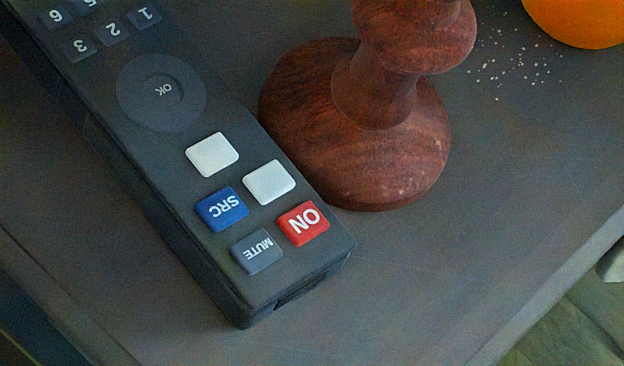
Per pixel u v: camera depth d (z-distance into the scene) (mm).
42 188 597
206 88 612
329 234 594
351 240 596
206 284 589
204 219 582
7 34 619
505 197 654
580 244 652
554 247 648
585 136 681
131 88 600
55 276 581
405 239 630
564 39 688
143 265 593
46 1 611
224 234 582
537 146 671
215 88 613
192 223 581
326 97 630
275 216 592
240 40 656
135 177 593
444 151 646
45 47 602
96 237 593
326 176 623
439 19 574
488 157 661
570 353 1251
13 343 954
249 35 659
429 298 620
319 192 624
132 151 589
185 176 590
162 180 586
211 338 585
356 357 598
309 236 589
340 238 595
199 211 582
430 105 651
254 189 592
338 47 653
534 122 677
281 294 578
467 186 651
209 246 578
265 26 663
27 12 606
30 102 614
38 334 686
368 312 609
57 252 586
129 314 581
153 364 574
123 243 595
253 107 641
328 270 595
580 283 1215
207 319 589
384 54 577
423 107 647
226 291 580
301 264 585
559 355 1261
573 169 670
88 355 578
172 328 583
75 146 610
